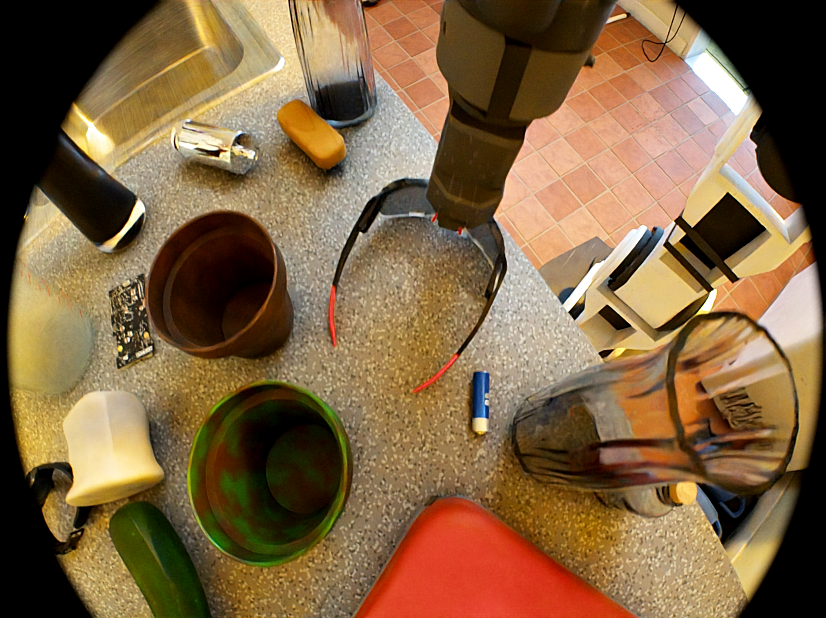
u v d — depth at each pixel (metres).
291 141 0.405
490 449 0.313
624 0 1.774
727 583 0.275
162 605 0.241
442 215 0.258
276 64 0.437
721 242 0.506
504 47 0.164
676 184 1.467
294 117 0.371
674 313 0.605
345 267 0.360
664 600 0.275
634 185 1.462
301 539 0.231
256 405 0.257
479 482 0.305
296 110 0.374
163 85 0.674
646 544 0.288
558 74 0.175
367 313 0.347
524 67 0.169
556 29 0.151
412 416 0.321
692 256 0.562
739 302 1.318
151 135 0.411
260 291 0.350
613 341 0.852
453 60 0.187
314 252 0.365
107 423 0.259
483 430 0.303
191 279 0.300
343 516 0.299
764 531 0.970
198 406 0.325
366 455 0.312
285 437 0.313
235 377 0.332
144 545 0.251
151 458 0.285
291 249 0.367
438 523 0.223
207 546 0.293
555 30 0.152
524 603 0.208
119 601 0.277
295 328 0.344
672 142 1.533
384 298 0.351
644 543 0.289
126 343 0.338
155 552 0.253
